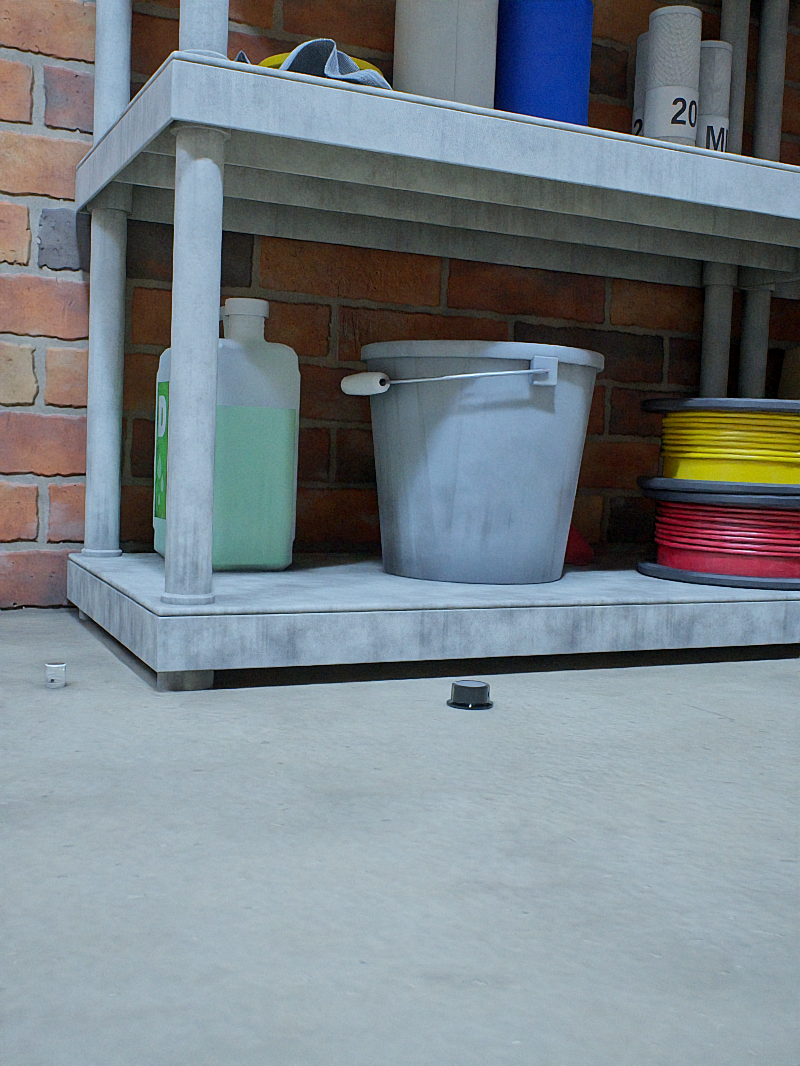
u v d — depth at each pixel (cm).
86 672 99.5
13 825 60.1
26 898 50.8
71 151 128.6
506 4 138.0
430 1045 39.7
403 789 69.3
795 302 174.5
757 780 74.4
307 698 93.0
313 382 142.9
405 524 118.5
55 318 129.3
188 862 55.9
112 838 58.8
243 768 72.3
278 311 140.2
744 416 123.6
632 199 124.7
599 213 123.0
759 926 51.0
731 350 170.1
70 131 128.4
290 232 138.4
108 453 126.8
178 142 91.9
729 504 122.6
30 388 128.8
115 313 126.0
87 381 131.3
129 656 107.6
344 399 144.8
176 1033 39.8
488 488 114.6
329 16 139.9
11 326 127.4
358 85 94.9
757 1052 40.1
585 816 65.5
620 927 50.3
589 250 156.4
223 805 64.8
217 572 117.4
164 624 91.6
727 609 115.8
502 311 153.3
